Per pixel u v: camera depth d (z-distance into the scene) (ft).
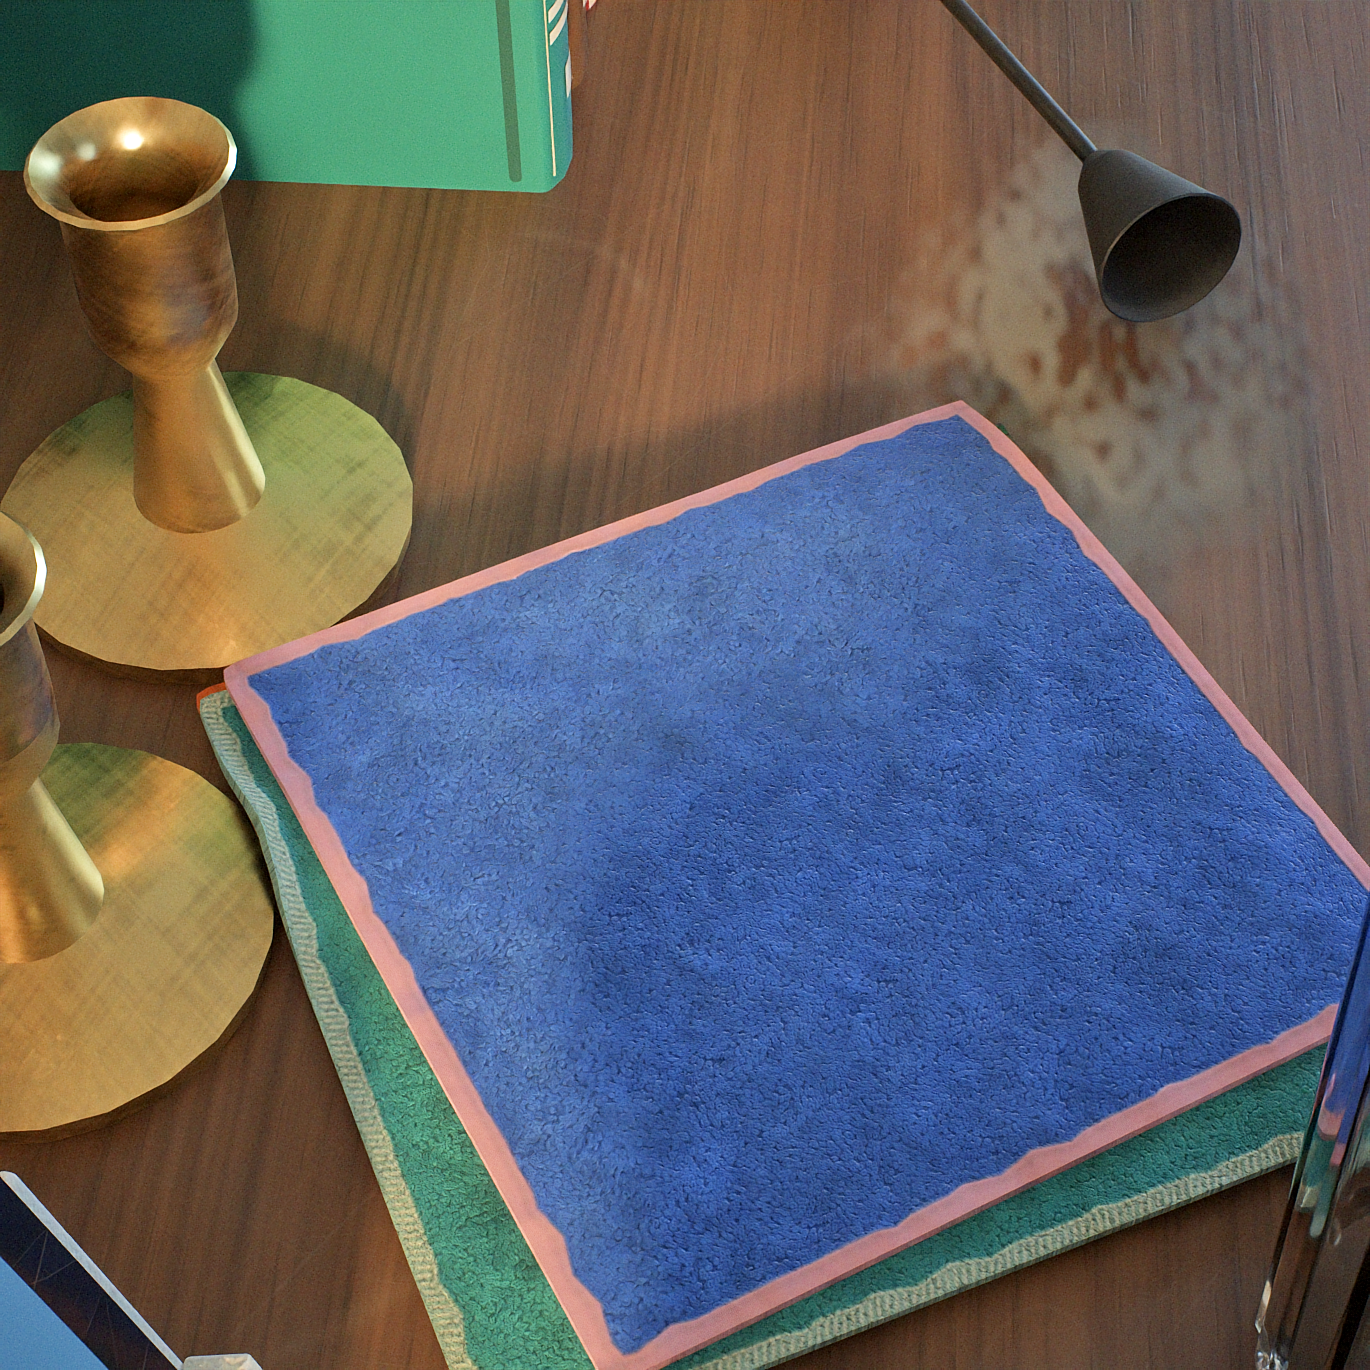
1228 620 1.800
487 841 1.650
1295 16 2.252
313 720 1.717
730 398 1.952
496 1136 1.511
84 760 1.703
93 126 1.653
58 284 2.048
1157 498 1.877
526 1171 1.495
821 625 1.762
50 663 1.791
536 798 1.672
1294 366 1.965
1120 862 1.631
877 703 1.719
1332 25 2.243
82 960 1.578
